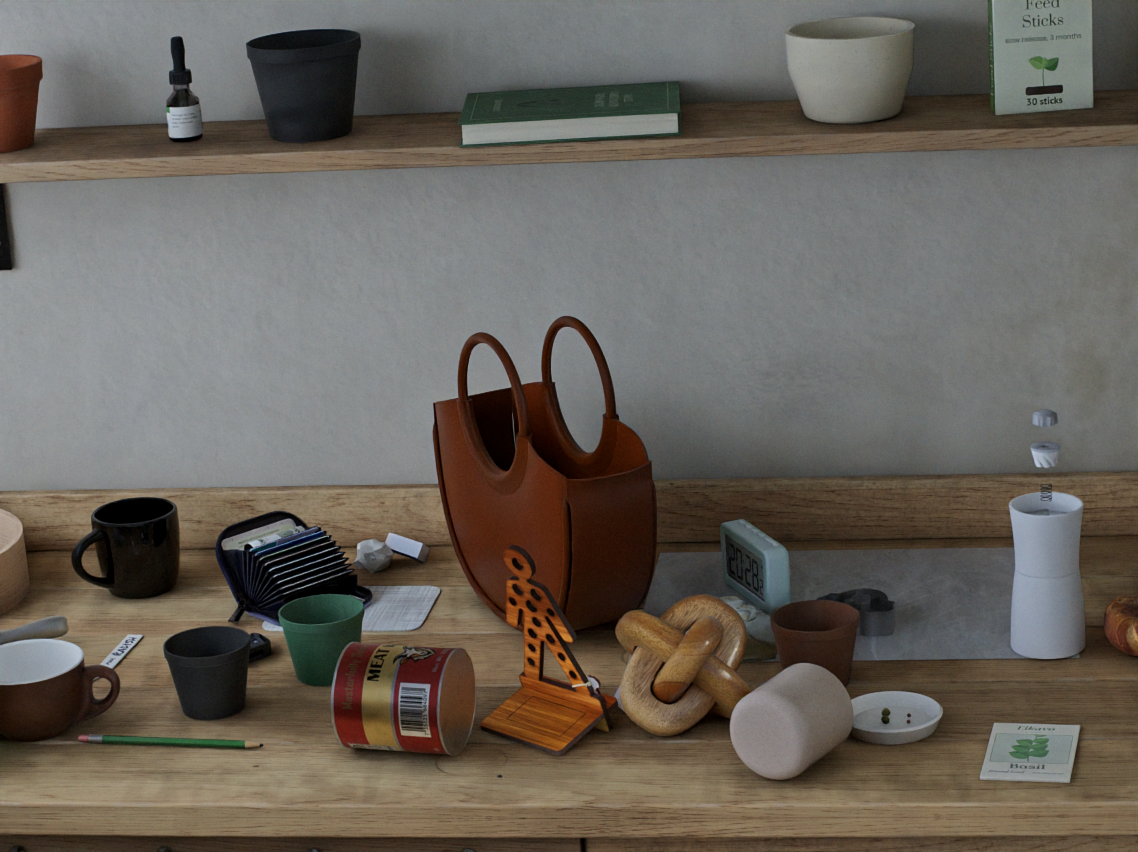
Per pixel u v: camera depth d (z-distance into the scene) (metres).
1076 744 2.508
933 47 2.889
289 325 3.066
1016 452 3.005
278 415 3.098
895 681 2.675
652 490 2.729
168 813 2.516
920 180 2.932
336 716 2.557
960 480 3.000
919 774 2.477
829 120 2.792
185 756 2.609
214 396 3.101
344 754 2.593
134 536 2.970
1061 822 2.411
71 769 2.596
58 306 3.093
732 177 2.956
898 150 2.749
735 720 2.480
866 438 3.022
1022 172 2.916
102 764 2.603
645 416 3.046
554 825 2.471
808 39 2.762
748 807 2.443
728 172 2.955
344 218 3.022
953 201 2.934
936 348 2.983
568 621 2.764
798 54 2.779
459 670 2.572
